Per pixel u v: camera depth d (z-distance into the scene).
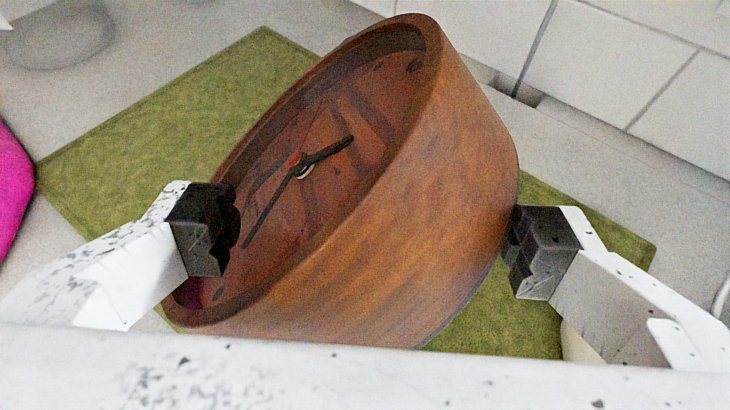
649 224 0.341
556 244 0.080
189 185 0.090
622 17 0.336
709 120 0.344
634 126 0.390
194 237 0.083
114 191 0.337
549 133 0.397
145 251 0.077
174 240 0.083
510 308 0.291
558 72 0.402
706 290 0.309
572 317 0.085
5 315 0.060
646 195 0.358
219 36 0.467
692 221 0.344
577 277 0.081
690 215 0.347
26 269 0.300
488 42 0.430
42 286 0.064
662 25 0.320
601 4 0.337
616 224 0.335
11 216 0.309
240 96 0.405
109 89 0.411
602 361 0.245
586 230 0.084
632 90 0.369
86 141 0.366
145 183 0.342
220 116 0.389
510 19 0.397
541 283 0.086
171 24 0.477
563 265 0.082
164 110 0.391
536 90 0.440
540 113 0.413
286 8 0.504
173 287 0.088
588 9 0.346
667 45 0.327
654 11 0.317
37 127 0.379
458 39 0.451
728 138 0.344
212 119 0.387
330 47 0.462
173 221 0.080
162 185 0.342
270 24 0.484
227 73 0.424
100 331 0.051
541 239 0.081
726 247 0.331
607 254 0.078
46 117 0.387
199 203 0.085
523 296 0.090
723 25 0.296
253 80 0.419
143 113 0.388
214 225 0.084
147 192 0.337
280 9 0.502
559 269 0.083
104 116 0.390
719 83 0.322
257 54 0.444
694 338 0.062
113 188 0.338
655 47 0.334
